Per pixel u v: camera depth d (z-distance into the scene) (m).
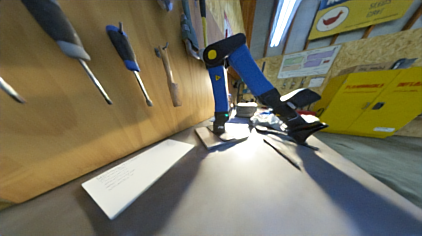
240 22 1.016
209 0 0.475
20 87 0.127
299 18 1.693
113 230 0.113
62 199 0.149
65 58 0.151
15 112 0.127
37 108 0.139
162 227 0.115
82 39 0.162
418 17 1.222
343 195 0.148
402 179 0.848
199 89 0.518
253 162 0.227
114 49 0.198
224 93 0.292
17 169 0.135
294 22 1.740
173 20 0.304
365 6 1.341
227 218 0.122
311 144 0.307
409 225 0.113
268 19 1.869
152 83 0.283
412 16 1.259
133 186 0.165
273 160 0.233
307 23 1.679
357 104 1.547
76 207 0.138
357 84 1.450
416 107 1.311
